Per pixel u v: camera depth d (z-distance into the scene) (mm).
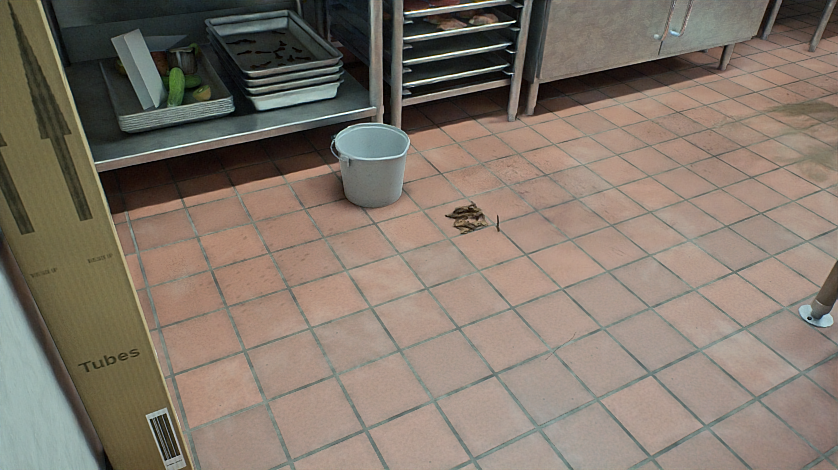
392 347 1434
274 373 1361
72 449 811
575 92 2621
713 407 1329
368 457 1204
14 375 639
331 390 1329
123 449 974
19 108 640
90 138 1761
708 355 1449
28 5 596
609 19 2267
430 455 1212
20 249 722
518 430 1265
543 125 2365
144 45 1801
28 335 755
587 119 2420
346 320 1498
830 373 1418
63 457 747
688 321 1537
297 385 1337
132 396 924
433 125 2333
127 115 1739
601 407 1319
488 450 1225
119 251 785
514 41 2215
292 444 1221
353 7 2236
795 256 1764
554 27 2162
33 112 649
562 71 2296
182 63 1901
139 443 984
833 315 1573
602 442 1249
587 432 1267
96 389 885
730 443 1258
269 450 1208
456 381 1361
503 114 2429
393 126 1917
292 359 1394
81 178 711
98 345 846
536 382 1366
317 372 1367
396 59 1979
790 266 1727
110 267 790
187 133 1805
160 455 1022
